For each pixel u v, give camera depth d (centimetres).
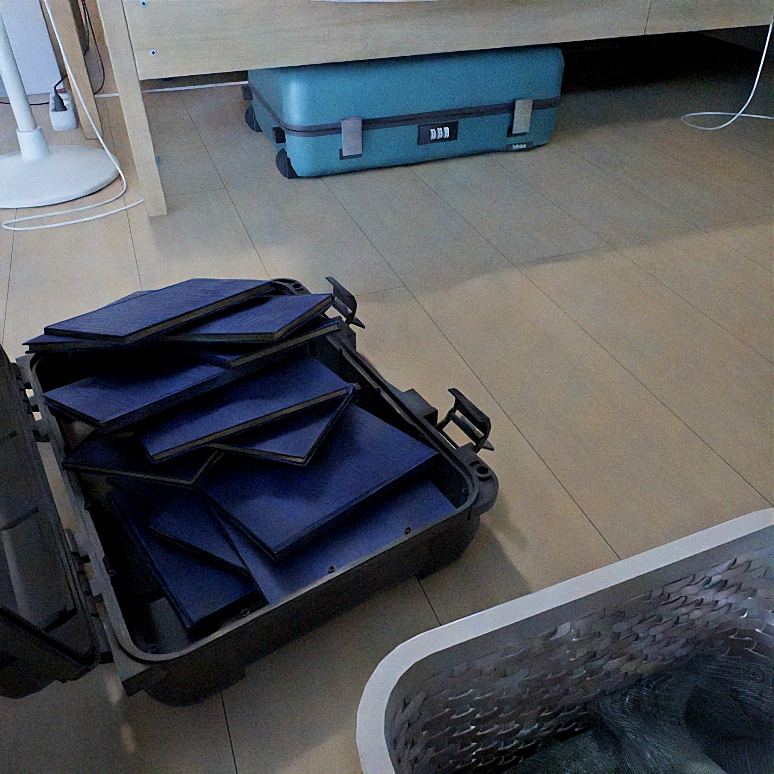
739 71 205.9
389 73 127.2
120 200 127.9
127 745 50.9
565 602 38.2
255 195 130.2
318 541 57.5
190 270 107.2
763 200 130.5
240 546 56.6
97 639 46.7
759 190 134.3
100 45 224.9
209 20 107.0
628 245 115.3
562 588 39.0
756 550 43.7
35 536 52.5
